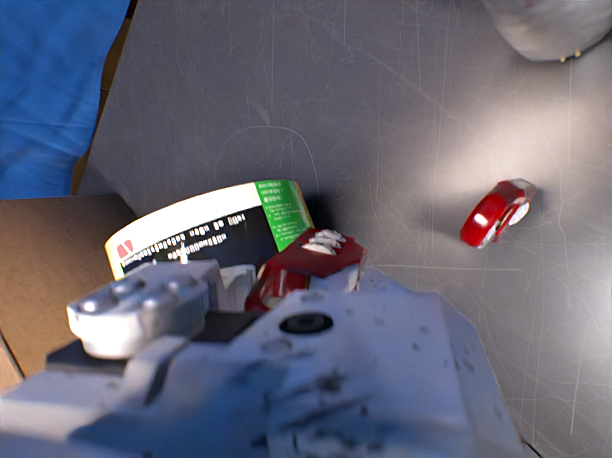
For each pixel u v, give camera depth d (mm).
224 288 101
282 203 217
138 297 68
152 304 62
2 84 346
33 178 436
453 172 227
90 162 442
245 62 302
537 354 215
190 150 348
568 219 199
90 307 63
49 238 327
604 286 194
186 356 52
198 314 67
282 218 213
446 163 229
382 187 253
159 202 381
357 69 252
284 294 137
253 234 200
